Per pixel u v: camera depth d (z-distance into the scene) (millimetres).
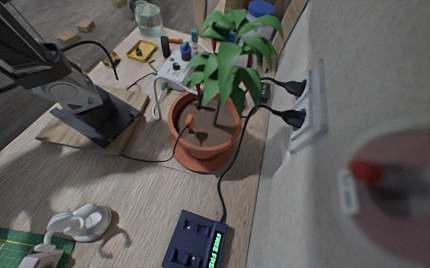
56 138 394
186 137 329
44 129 402
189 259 309
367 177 62
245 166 426
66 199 349
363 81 181
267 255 261
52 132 400
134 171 391
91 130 403
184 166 393
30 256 261
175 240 321
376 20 195
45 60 273
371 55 183
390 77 152
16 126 1332
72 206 344
